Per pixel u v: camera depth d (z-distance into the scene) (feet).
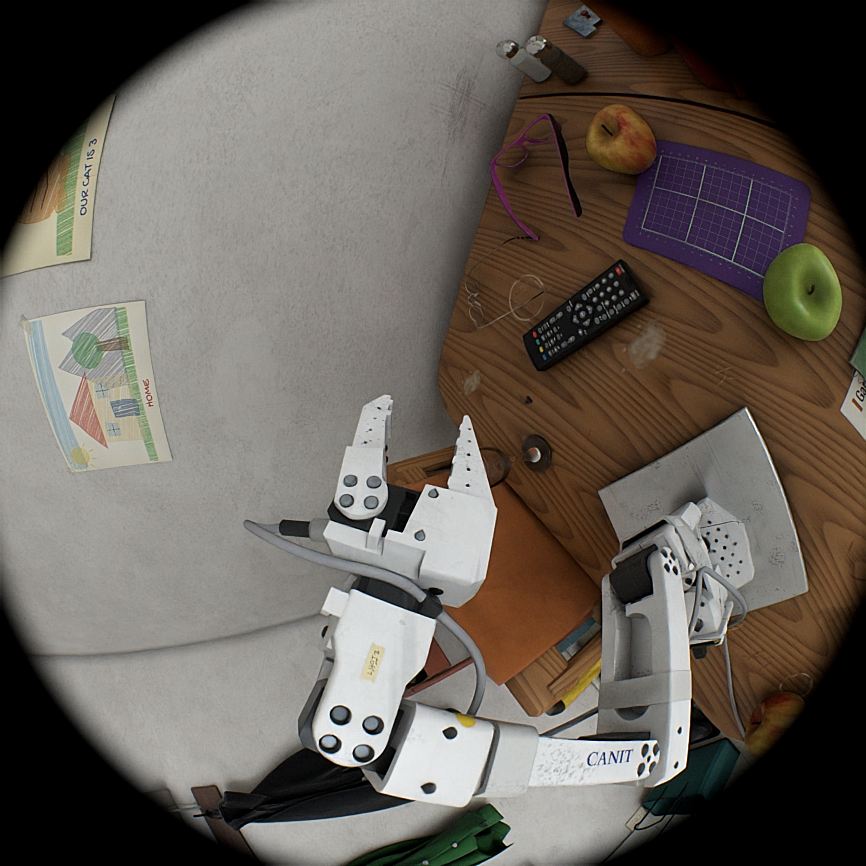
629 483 0.963
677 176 0.634
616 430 1.045
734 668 0.602
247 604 2.716
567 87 0.799
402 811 1.820
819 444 0.451
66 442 0.997
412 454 2.554
